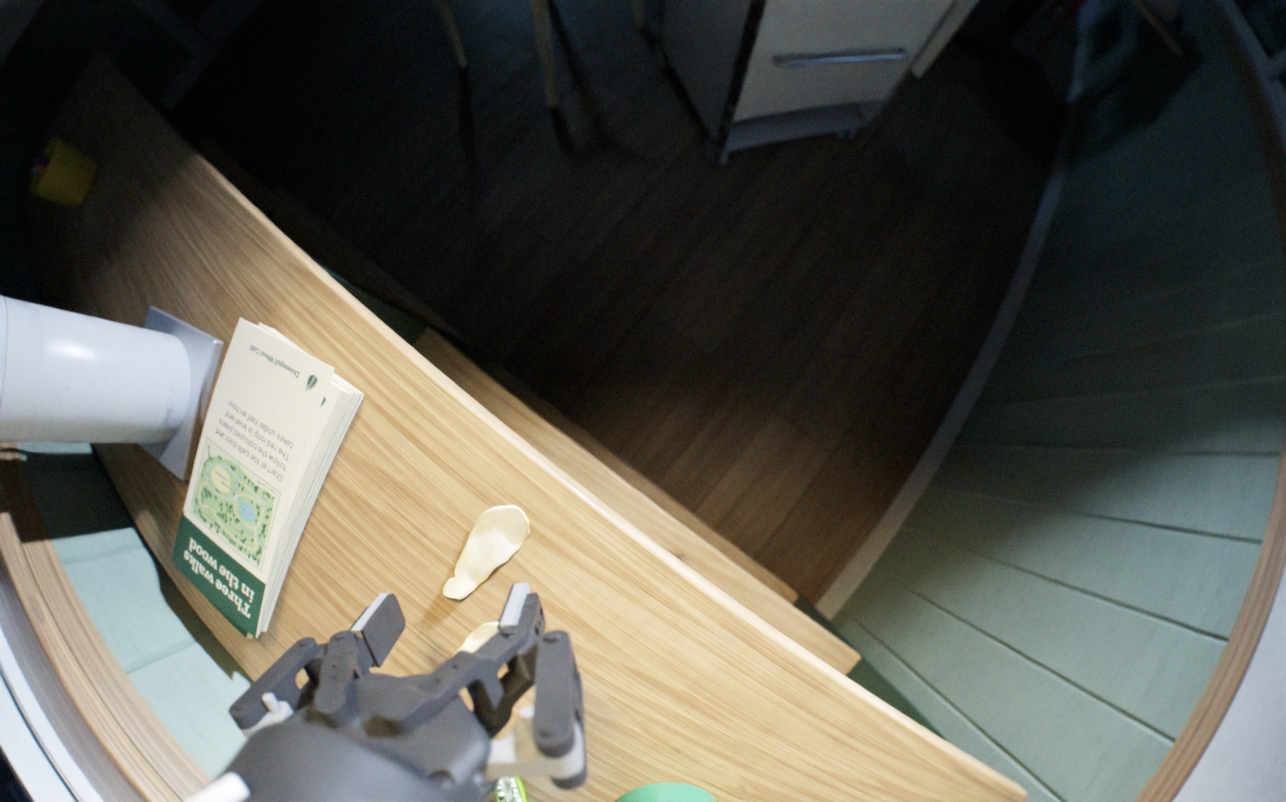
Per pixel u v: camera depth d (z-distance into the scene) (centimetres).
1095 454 49.5
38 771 8.5
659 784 26.4
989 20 106.6
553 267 110.7
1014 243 103.7
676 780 26.8
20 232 34.4
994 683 44.3
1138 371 45.9
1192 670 16.8
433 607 28.4
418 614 28.4
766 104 83.1
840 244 107.0
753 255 108.1
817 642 64.9
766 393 106.6
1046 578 47.4
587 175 111.4
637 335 108.9
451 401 28.9
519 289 111.0
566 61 113.6
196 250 31.0
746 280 108.0
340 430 28.7
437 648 28.2
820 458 105.1
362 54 118.6
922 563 78.3
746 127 98.0
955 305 104.4
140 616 24.7
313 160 117.1
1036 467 62.5
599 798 27.1
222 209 31.0
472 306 111.5
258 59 122.7
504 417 69.2
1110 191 67.3
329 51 119.8
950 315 104.4
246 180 74.9
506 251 111.6
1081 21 102.9
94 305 32.1
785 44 64.2
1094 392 55.5
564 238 110.9
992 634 50.7
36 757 9.2
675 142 110.6
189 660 25.9
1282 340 15.1
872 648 74.4
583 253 110.5
